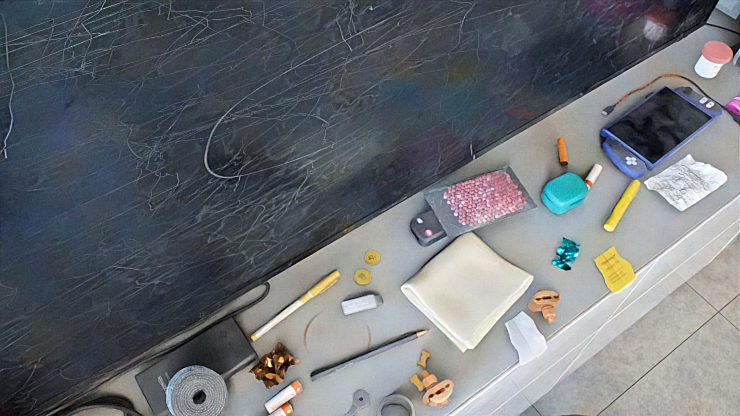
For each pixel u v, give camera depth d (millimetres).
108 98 459
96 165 497
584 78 967
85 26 408
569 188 913
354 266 869
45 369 650
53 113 440
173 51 464
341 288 848
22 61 399
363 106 662
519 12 717
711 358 1595
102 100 457
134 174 529
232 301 829
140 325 701
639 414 1508
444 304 821
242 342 783
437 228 886
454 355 795
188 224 623
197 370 728
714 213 941
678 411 1514
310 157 669
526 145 1005
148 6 425
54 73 418
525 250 889
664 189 944
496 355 796
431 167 863
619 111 1054
